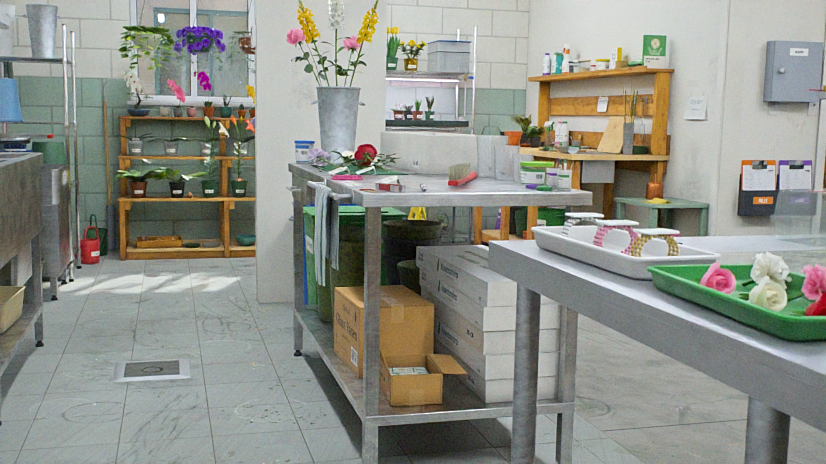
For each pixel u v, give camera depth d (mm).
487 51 7776
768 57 5113
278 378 3736
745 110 5147
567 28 7082
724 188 5177
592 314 1071
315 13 5090
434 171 3379
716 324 857
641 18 5976
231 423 3182
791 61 5094
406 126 7184
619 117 5817
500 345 2724
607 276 1110
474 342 2796
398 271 3838
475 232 7334
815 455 2974
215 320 4761
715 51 5175
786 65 5089
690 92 5430
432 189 2656
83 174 7053
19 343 3504
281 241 5208
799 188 5285
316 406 3384
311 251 4292
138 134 7121
